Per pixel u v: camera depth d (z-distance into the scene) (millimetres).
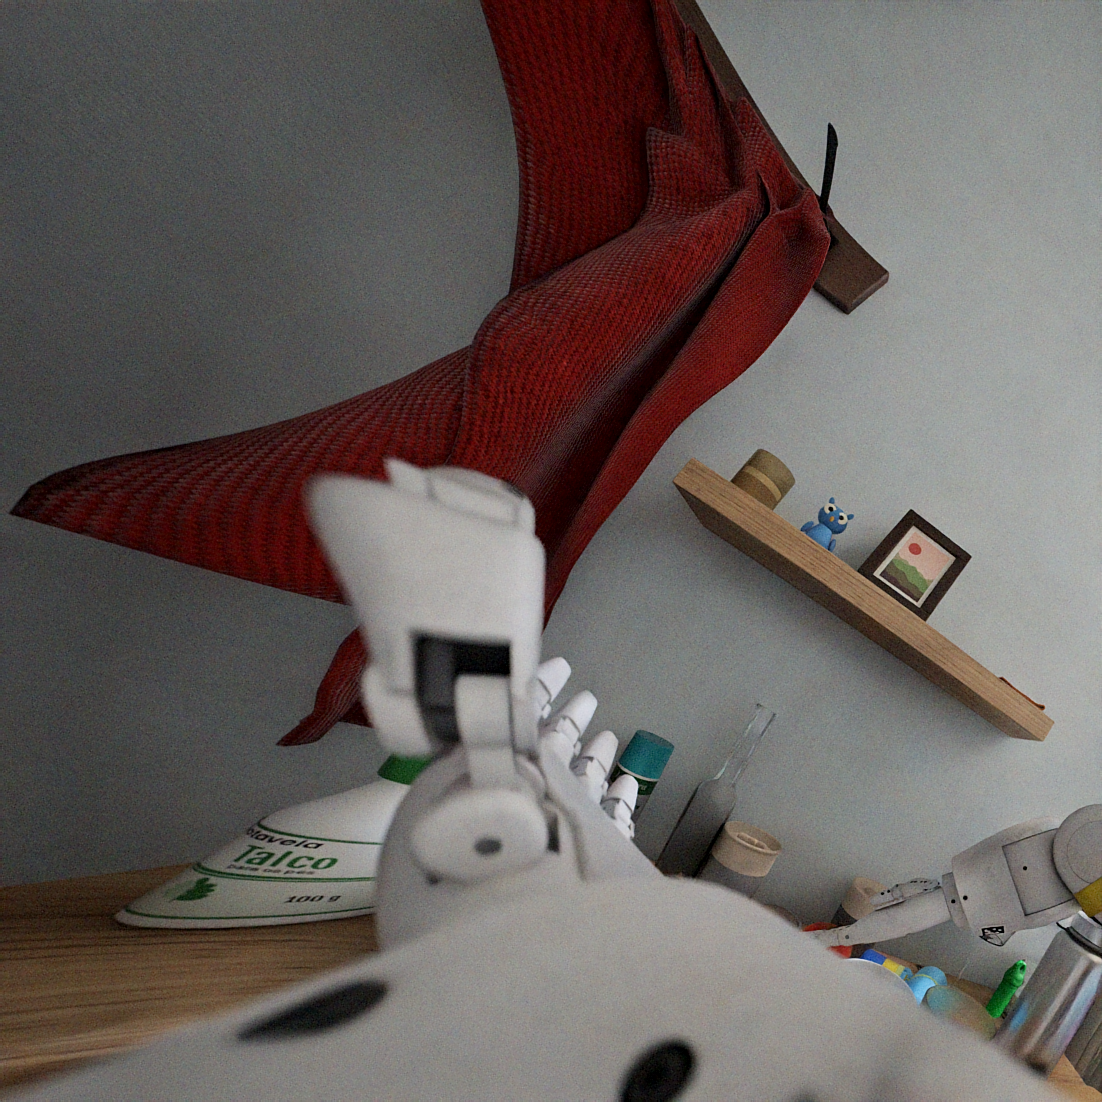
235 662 291
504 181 306
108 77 267
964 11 425
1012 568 615
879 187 411
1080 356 589
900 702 581
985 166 457
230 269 276
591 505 316
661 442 330
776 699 509
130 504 217
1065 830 342
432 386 242
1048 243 519
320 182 284
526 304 252
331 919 188
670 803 473
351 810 182
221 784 299
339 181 286
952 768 632
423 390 241
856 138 394
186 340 274
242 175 277
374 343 292
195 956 166
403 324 295
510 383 253
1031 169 483
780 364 420
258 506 226
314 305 284
